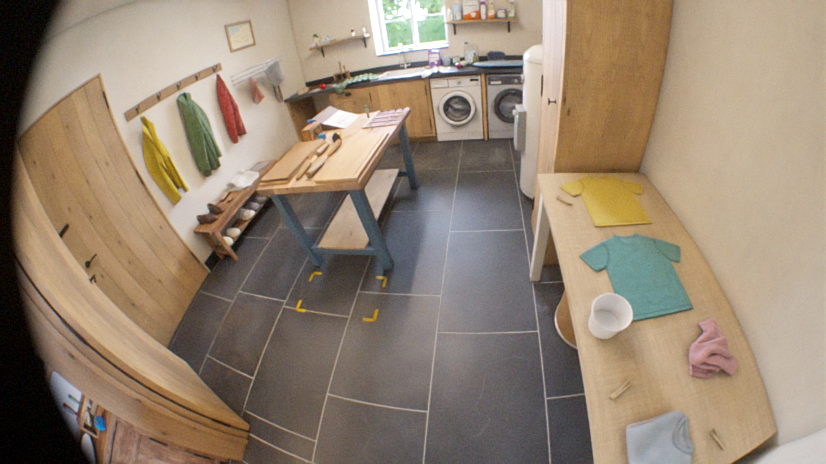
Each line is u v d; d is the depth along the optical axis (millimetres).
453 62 3173
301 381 1153
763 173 495
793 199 384
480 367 1276
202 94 1608
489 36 3041
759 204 517
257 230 2230
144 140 1008
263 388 1065
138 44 711
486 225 2151
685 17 698
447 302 1616
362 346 1373
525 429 992
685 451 309
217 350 1188
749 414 320
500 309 1557
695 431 356
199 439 476
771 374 352
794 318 333
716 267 706
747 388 381
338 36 2966
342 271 1830
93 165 527
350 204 2119
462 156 3073
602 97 1056
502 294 1641
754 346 457
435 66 3020
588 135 1180
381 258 1753
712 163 731
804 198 345
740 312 555
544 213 1318
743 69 501
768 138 460
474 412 1080
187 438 411
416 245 2017
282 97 2839
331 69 3266
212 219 1648
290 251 1997
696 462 290
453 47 3143
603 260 826
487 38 3059
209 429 564
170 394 451
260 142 2566
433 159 3062
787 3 241
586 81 1017
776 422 252
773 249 453
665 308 651
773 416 274
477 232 2095
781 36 312
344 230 1869
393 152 3287
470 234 2082
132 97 816
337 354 1319
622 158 1247
